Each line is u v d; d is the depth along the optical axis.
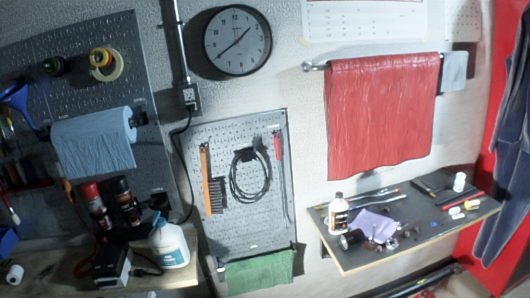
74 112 0.864
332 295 1.508
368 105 0.985
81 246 1.059
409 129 1.077
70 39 0.779
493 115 1.217
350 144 1.034
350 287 1.516
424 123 1.076
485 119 1.290
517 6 0.923
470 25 1.068
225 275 1.133
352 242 0.907
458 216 0.965
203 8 0.857
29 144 0.877
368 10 0.962
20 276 0.835
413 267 1.600
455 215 0.974
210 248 1.176
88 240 1.068
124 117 0.777
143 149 0.964
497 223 1.148
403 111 1.030
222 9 0.834
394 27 1.005
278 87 1.004
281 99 1.023
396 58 0.952
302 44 0.965
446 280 1.580
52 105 0.837
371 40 1.008
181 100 0.904
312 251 1.330
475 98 1.222
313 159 1.140
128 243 1.070
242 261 1.157
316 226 1.094
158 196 1.033
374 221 1.049
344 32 0.976
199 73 0.931
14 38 0.740
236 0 0.869
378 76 0.951
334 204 0.983
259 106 1.016
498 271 1.241
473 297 1.392
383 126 1.043
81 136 0.750
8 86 0.773
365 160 1.078
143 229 1.058
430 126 1.089
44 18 0.747
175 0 0.813
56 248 1.046
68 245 1.057
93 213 0.931
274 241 1.231
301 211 1.223
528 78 0.911
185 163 1.035
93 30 0.788
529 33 0.784
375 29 0.994
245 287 1.190
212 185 1.022
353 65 0.925
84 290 0.823
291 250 1.184
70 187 0.919
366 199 1.205
